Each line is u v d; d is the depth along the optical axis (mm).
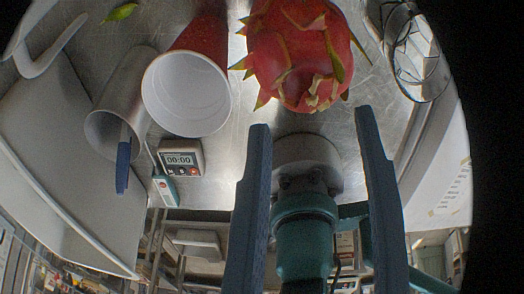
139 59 243
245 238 106
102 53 262
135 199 473
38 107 213
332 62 131
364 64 226
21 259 676
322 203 301
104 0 199
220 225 2154
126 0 204
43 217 465
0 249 546
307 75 159
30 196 419
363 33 195
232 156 403
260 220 111
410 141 378
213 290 4144
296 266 296
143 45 256
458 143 234
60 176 265
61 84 253
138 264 2089
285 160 328
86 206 321
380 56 208
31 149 207
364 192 420
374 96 256
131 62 238
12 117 169
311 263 285
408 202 406
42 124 224
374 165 90
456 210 377
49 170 242
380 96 252
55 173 254
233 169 430
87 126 226
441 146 261
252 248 104
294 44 139
